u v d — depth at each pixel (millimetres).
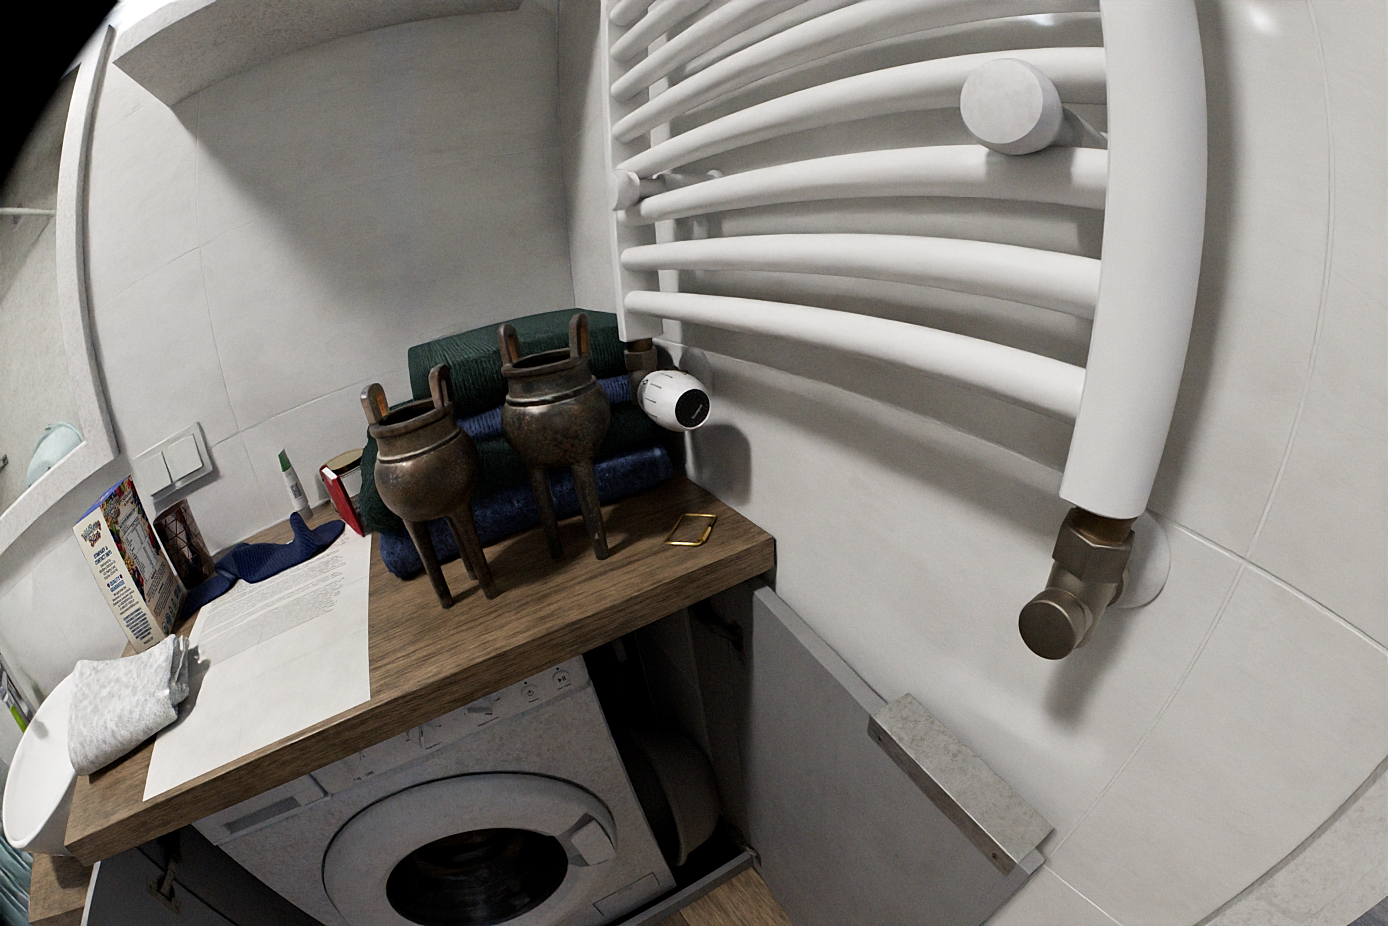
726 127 232
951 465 305
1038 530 269
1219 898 201
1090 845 293
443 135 494
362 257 516
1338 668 134
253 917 348
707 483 586
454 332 652
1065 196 128
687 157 279
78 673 174
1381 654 113
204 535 492
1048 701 298
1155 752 236
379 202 490
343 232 477
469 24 403
